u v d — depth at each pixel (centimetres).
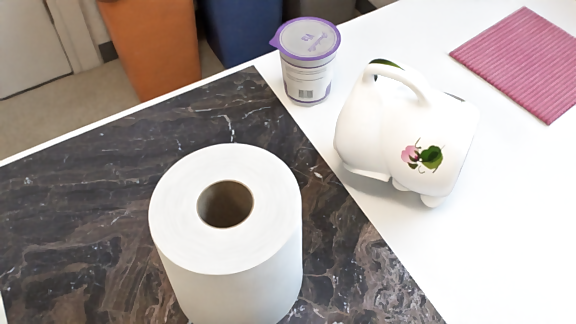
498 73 60.9
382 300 45.0
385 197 51.4
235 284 37.0
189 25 153.9
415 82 44.0
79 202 52.0
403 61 63.2
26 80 170.4
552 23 66.1
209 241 37.3
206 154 42.2
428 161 44.5
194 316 42.3
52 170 54.5
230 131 57.1
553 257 47.1
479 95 59.4
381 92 46.1
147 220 50.5
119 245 48.9
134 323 44.4
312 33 56.0
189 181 40.6
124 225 50.2
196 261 36.4
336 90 60.6
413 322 43.8
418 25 67.2
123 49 149.8
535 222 49.3
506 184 52.0
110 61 180.8
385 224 49.6
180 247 37.1
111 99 169.7
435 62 62.9
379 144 46.2
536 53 62.9
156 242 37.4
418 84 44.1
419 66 62.6
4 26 155.8
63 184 53.4
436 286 45.7
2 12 152.8
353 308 44.6
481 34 65.1
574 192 51.2
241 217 44.0
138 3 140.7
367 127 45.7
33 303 45.7
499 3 69.5
